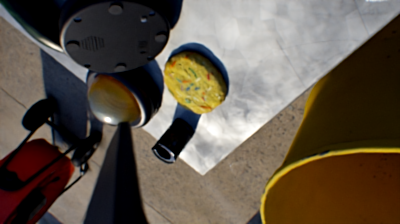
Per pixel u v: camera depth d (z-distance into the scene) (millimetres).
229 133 364
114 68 313
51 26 361
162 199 2147
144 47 300
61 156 1879
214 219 1958
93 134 1979
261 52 276
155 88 373
